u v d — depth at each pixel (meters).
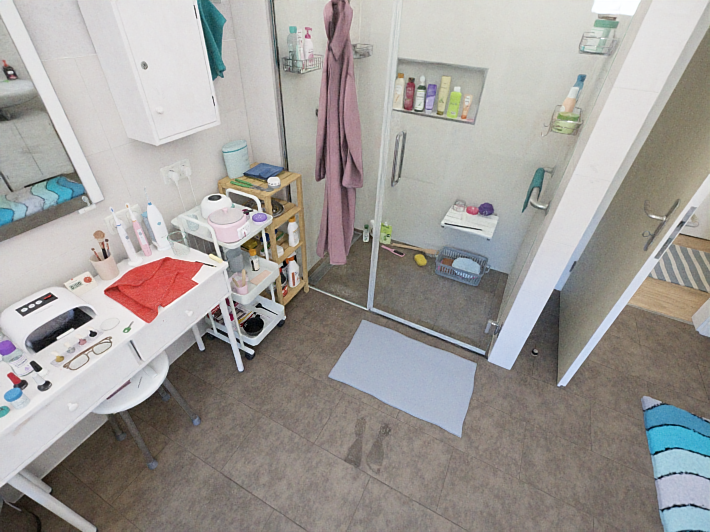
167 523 1.375
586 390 1.927
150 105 1.231
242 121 1.860
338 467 1.562
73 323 1.175
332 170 1.660
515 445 1.673
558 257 1.520
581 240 2.315
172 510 1.409
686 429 1.755
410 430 1.709
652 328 2.319
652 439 1.705
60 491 1.444
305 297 2.409
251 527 1.376
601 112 1.180
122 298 1.270
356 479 1.527
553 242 1.494
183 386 1.841
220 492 1.466
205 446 1.609
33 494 1.063
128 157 1.383
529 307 1.725
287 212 1.974
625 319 2.374
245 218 1.527
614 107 1.156
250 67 1.703
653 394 1.925
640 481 1.571
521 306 1.743
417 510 1.446
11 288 1.173
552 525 1.425
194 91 1.368
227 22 1.602
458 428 1.716
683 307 2.494
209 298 1.455
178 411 1.734
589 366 2.055
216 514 1.405
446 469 1.575
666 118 1.669
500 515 1.444
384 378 1.923
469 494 1.500
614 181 2.047
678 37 1.006
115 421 1.537
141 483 1.480
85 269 1.371
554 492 1.520
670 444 1.691
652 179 1.591
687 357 2.139
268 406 1.774
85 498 1.429
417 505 1.460
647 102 1.112
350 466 1.568
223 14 1.570
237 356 1.832
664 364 2.090
